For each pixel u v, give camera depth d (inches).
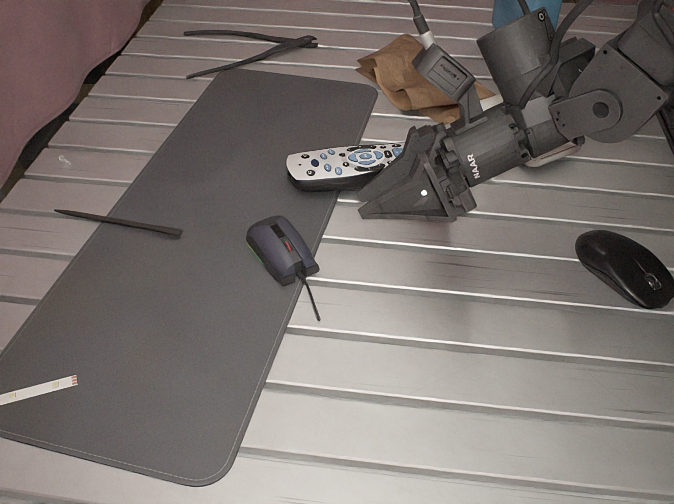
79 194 27.92
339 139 30.94
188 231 26.07
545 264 24.97
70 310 22.95
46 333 22.17
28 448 19.07
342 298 23.61
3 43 28.06
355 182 27.48
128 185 28.72
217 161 29.58
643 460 18.92
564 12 42.38
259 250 24.53
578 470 18.70
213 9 42.15
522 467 18.77
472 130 22.32
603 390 20.74
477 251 25.54
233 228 26.22
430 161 23.26
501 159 22.28
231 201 27.48
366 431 19.63
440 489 18.28
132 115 32.60
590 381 20.99
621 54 18.58
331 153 28.26
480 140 22.14
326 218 26.71
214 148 30.34
